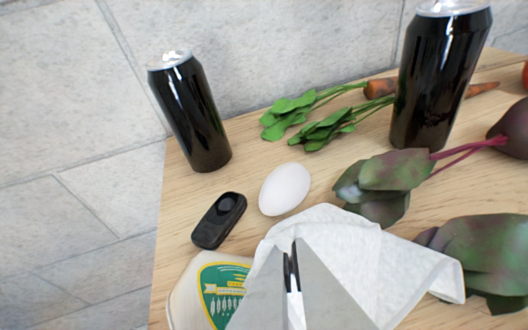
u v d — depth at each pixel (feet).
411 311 0.604
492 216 0.630
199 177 1.155
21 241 1.727
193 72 0.877
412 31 0.748
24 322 2.302
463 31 0.669
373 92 1.297
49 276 2.009
